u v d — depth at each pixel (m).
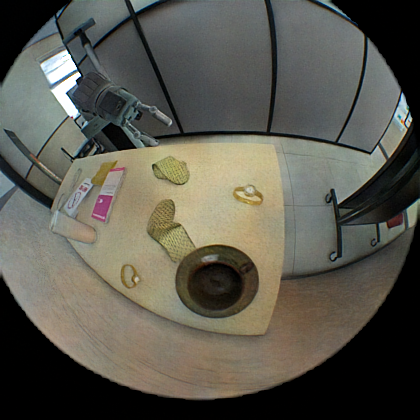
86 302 0.091
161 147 0.440
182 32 0.543
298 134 1.183
